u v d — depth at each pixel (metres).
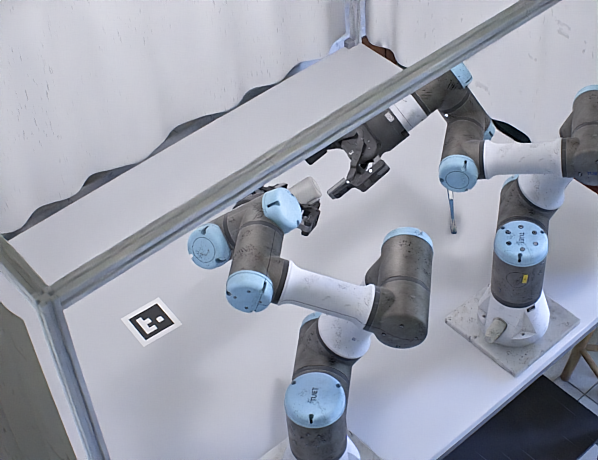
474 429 1.936
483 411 1.908
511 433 2.619
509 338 1.977
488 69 2.383
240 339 2.031
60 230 2.237
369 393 1.940
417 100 1.847
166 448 1.863
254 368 1.983
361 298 1.547
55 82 2.137
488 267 2.147
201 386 1.956
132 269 2.159
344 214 2.257
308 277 1.541
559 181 1.919
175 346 2.021
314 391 1.677
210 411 1.917
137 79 2.268
